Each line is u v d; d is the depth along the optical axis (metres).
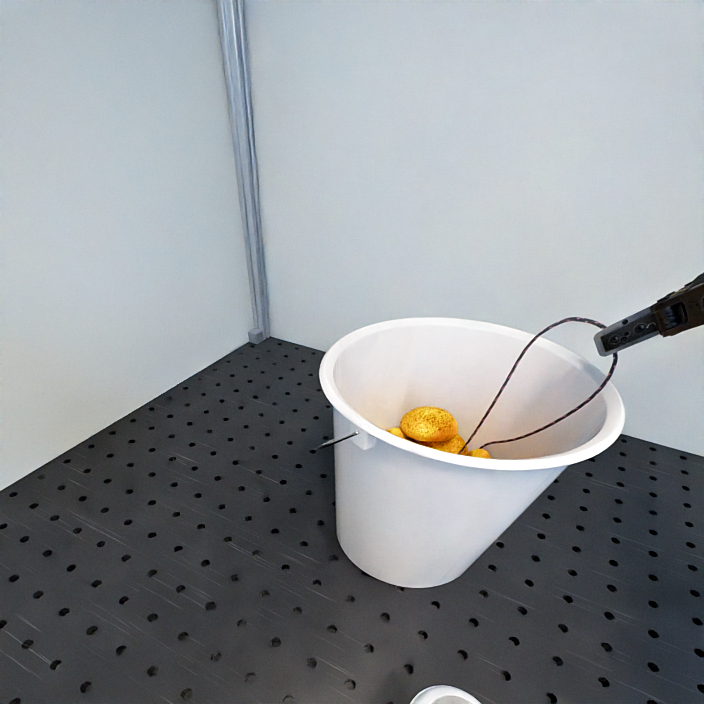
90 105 0.475
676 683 0.418
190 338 0.778
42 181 0.467
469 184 0.576
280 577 0.495
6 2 0.382
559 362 0.382
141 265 0.622
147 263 0.629
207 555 0.515
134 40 0.485
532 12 0.442
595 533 0.558
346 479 0.389
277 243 0.785
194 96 0.578
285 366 0.866
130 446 0.663
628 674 0.423
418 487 0.315
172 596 0.472
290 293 0.852
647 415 0.682
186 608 0.462
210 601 0.469
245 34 0.576
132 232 0.587
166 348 0.737
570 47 0.447
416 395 0.491
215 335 0.835
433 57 0.503
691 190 0.479
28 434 0.584
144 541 0.528
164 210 0.615
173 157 0.591
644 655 0.438
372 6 0.497
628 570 0.516
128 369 0.685
